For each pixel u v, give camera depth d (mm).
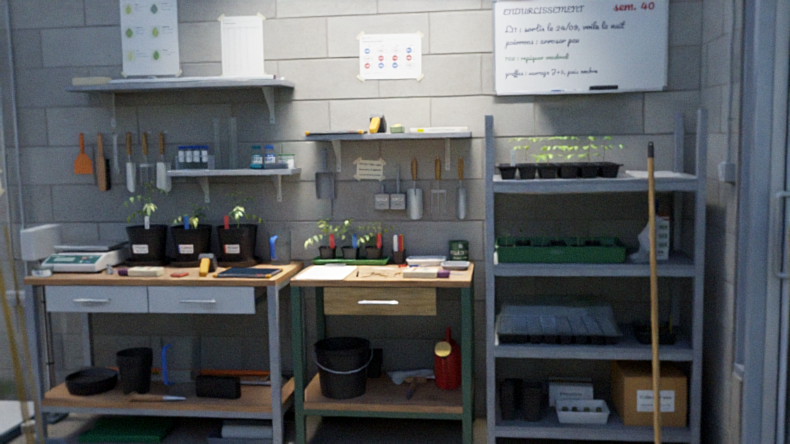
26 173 4063
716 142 3301
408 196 3780
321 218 3879
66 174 4034
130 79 3716
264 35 3809
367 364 3514
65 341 4146
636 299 3717
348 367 3468
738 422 3023
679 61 3565
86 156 3943
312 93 3811
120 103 3949
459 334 3853
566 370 3803
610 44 3585
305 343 3921
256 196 3910
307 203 3879
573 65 3618
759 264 2892
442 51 3703
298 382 3451
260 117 3860
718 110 3268
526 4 3615
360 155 3815
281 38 3800
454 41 3690
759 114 2831
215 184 3932
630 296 3719
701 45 3547
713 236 3355
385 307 3361
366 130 3741
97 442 3672
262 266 3759
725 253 3177
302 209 3886
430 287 3331
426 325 3870
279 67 3819
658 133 3617
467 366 3339
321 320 3873
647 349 3274
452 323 3852
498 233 3769
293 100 3831
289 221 3906
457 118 3731
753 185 2867
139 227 3933
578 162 3572
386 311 3363
